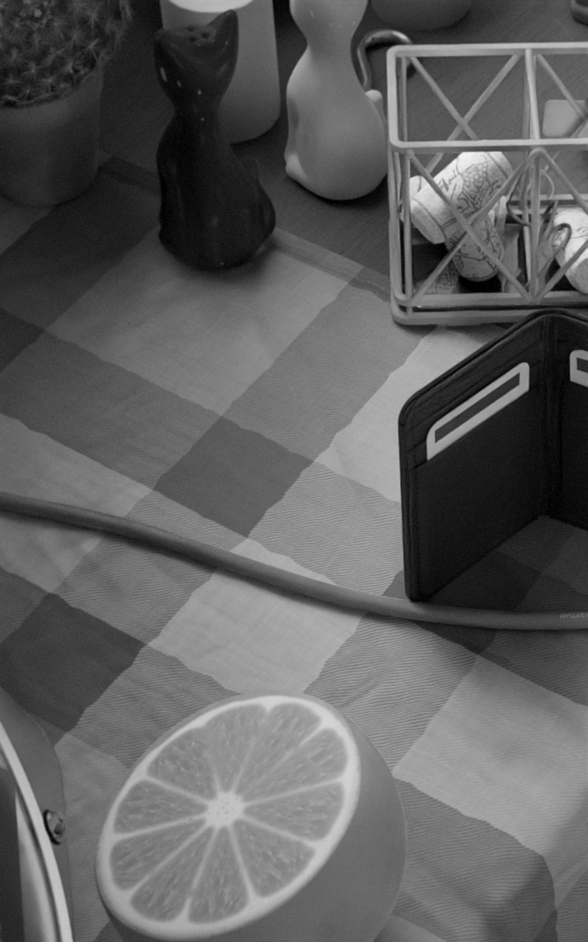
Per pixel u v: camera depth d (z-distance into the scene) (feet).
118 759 2.564
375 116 3.174
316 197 3.236
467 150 2.829
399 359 3.009
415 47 2.962
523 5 3.556
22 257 3.132
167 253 3.143
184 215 3.049
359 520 2.814
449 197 2.898
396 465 2.879
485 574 2.759
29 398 2.948
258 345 3.022
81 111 3.089
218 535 2.794
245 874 2.188
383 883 2.226
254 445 2.898
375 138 3.175
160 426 2.918
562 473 2.740
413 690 2.637
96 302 3.073
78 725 2.595
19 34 2.874
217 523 2.807
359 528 2.806
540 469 2.753
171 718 2.604
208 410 2.939
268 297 3.086
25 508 2.795
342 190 3.197
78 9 2.907
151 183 3.243
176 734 2.361
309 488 2.849
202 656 2.666
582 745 2.579
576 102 3.063
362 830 2.195
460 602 2.728
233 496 2.838
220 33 2.913
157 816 2.287
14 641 2.676
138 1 3.546
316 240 3.173
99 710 2.610
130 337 3.028
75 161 3.156
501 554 2.781
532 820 2.508
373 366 2.999
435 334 3.042
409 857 2.481
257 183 3.098
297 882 2.156
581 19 3.516
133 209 3.204
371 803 2.216
